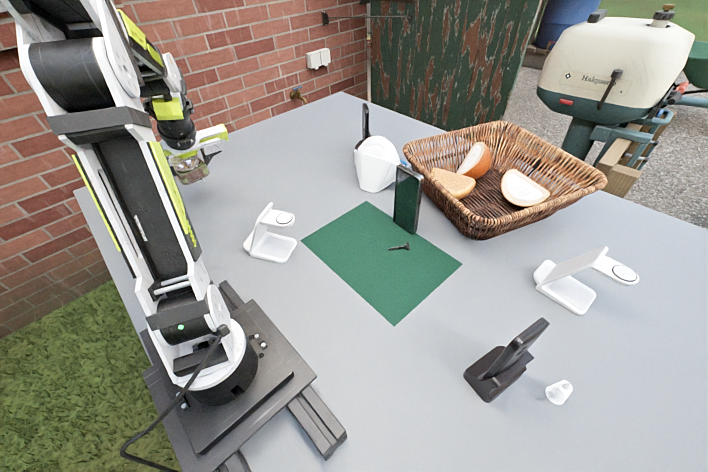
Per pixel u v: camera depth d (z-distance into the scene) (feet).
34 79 0.833
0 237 4.396
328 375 1.595
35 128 4.127
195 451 1.206
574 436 1.376
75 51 0.850
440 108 6.619
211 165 3.101
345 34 6.940
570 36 3.217
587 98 3.333
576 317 1.789
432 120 6.957
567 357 1.625
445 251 2.184
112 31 0.940
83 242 5.156
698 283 1.934
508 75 5.078
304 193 2.717
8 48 3.512
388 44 7.028
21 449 3.833
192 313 1.103
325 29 6.518
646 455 1.324
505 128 2.780
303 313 1.861
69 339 4.857
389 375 1.587
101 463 3.684
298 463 1.332
